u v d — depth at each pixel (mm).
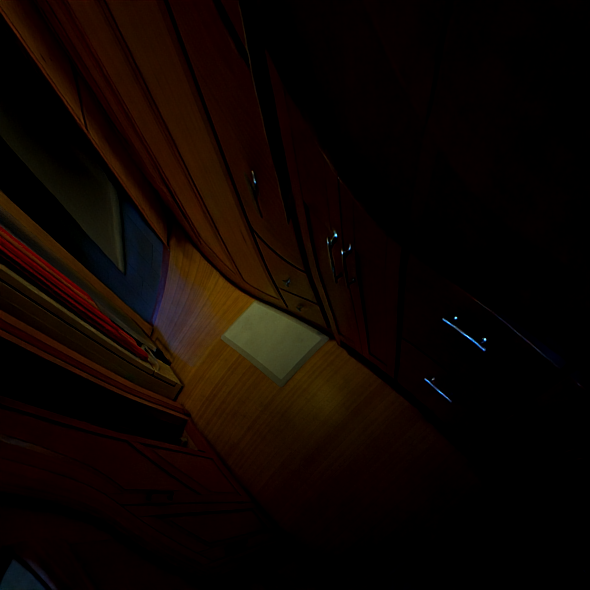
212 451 1193
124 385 742
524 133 190
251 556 784
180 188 801
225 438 1189
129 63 631
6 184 1442
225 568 632
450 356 467
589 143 178
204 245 956
